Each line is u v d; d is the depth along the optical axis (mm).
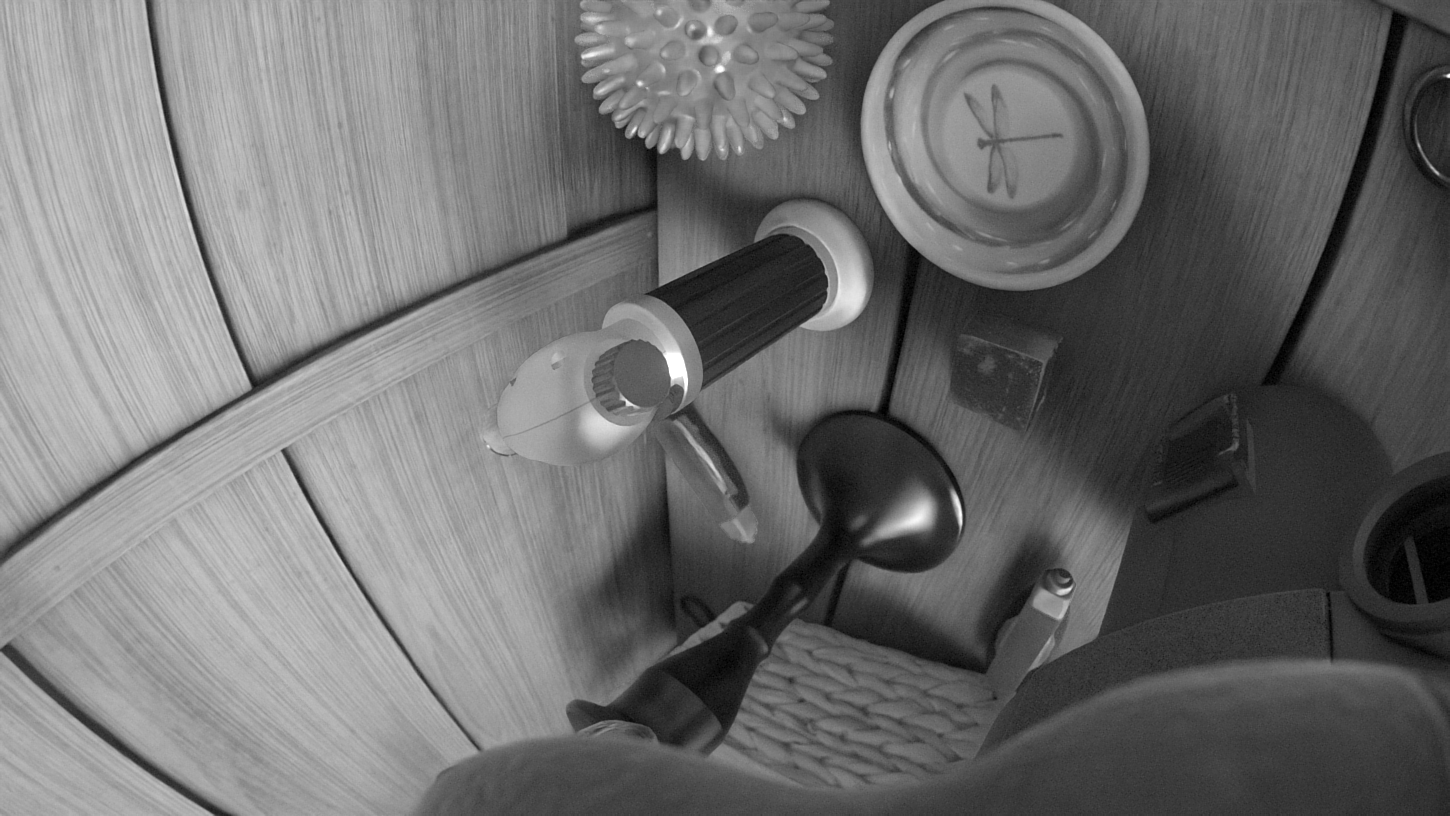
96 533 134
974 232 197
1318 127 113
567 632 438
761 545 390
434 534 299
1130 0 133
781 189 253
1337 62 99
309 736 260
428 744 348
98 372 128
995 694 294
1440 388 111
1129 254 175
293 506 217
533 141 247
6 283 89
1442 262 98
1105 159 156
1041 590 237
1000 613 287
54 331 109
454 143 218
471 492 310
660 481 462
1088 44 133
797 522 355
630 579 490
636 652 556
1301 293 139
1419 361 115
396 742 321
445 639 336
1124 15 137
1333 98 105
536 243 276
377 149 193
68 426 122
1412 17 72
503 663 391
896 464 272
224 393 175
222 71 130
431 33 185
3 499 102
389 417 250
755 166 255
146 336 141
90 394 127
